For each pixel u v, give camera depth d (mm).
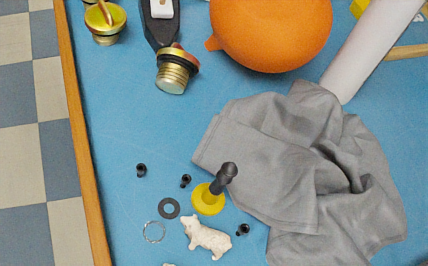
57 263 1014
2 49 1468
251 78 430
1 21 1561
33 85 1367
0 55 1449
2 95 1340
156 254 317
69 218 1090
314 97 356
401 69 449
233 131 376
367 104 412
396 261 301
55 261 1017
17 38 1502
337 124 339
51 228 1071
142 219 335
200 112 402
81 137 355
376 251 308
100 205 343
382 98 418
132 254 317
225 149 368
